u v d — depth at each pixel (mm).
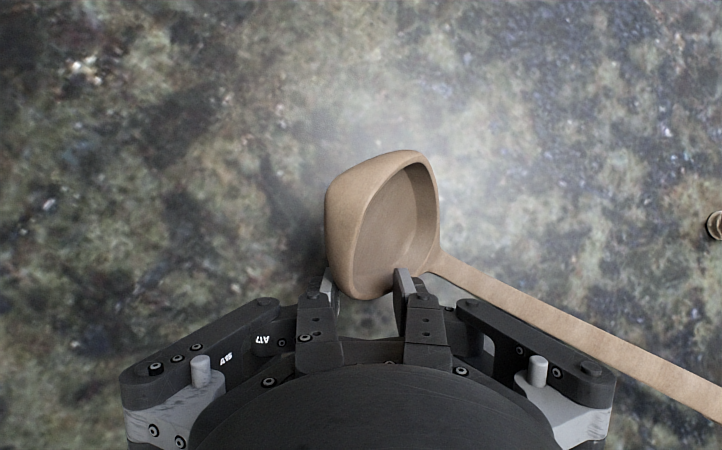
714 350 256
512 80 237
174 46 209
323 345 95
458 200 231
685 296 253
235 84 213
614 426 244
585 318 242
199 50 211
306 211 218
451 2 232
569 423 91
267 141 215
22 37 198
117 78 204
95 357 201
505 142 236
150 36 207
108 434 201
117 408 202
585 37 245
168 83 208
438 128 230
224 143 212
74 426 199
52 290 198
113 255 203
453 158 231
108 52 204
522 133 238
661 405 249
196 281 209
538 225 238
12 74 197
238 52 214
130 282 204
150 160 206
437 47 231
